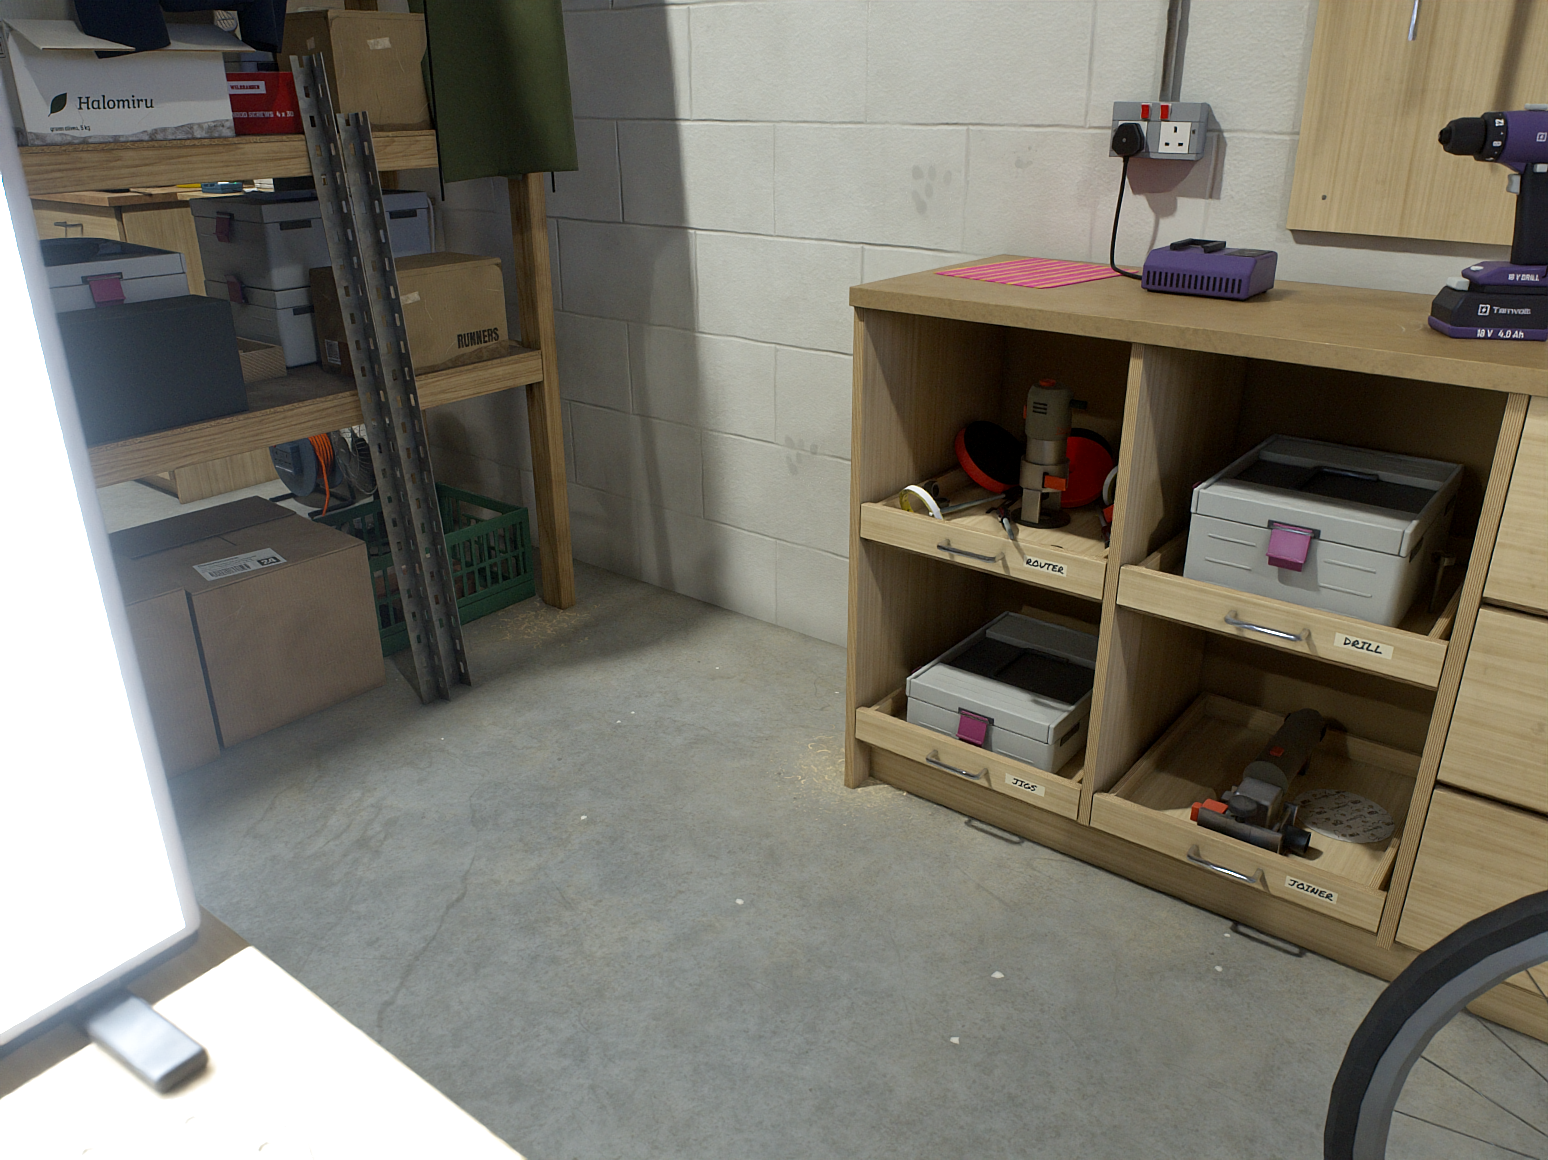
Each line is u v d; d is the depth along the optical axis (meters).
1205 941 1.756
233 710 2.267
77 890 0.604
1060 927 1.788
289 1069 0.605
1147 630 1.847
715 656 2.647
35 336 0.530
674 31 2.445
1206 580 1.646
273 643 2.297
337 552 2.354
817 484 2.590
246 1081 0.597
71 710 0.581
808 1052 1.556
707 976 1.691
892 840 1.998
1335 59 1.706
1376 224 1.741
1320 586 1.550
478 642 2.715
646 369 2.804
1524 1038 1.567
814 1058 1.546
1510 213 1.632
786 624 2.782
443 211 3.085
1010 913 1.819
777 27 2.290
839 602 2.658
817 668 2.592
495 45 2.277
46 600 0.560
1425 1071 1.516
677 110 2.505
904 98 2.171
